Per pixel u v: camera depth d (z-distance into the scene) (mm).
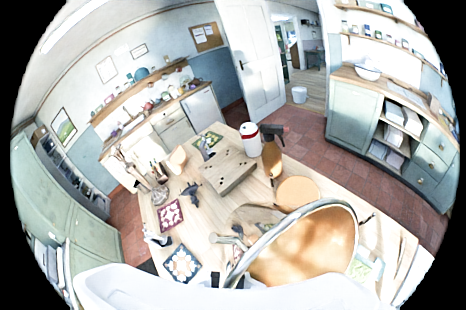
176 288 61
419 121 411
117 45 1145
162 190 582
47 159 625
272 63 1934
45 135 604
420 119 421
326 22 946
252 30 1463
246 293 64
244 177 539
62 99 813
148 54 1556
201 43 1970
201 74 2282
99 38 853
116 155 385
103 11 403
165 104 1699
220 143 759
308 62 4136
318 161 1435
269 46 1758
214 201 506
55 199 476
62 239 347
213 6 1653
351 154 1325
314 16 3242
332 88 1076
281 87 2298
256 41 1589
